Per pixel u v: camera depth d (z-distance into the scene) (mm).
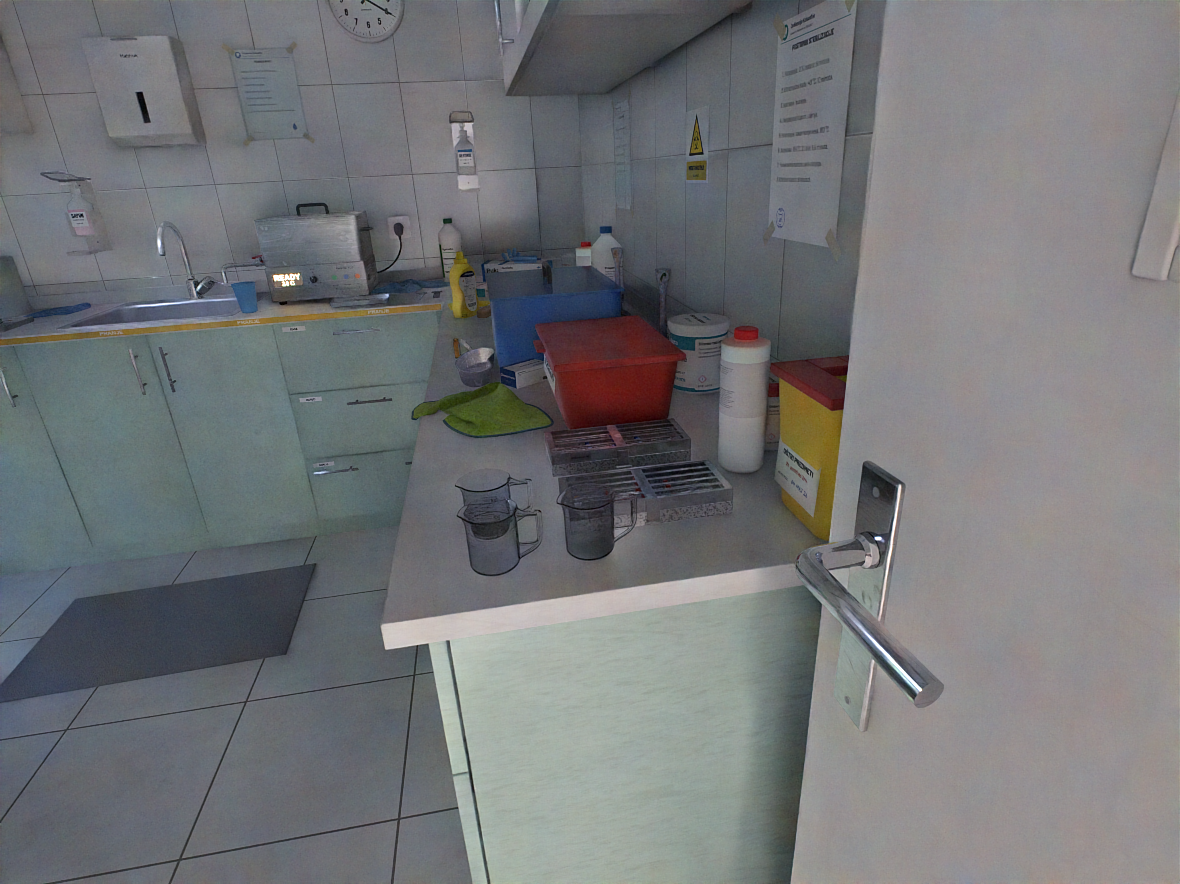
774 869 880
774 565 673
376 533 2560
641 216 1825
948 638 384
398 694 1748
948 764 397
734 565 676
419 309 2212
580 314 1387
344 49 2397
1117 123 251
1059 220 280
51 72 2262
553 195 2721
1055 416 294
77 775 1544
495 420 1092
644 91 1656
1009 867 356
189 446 2281
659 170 1605
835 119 818
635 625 680
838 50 794
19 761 1589
